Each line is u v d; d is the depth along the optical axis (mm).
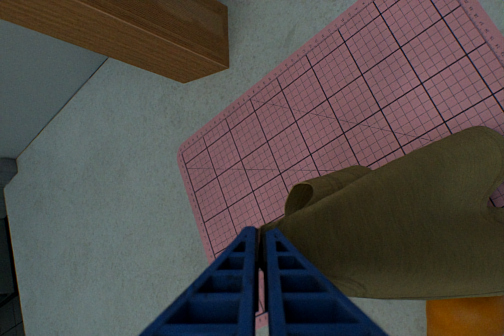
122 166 784
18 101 867
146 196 737
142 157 753
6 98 848
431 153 282
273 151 584
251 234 149
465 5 455
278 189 573
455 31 458
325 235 183
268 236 147
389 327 472
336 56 540
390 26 502
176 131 707
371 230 204
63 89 881
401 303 467
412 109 477
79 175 865
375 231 206
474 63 444
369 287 237
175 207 692
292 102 573
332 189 241
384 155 491
